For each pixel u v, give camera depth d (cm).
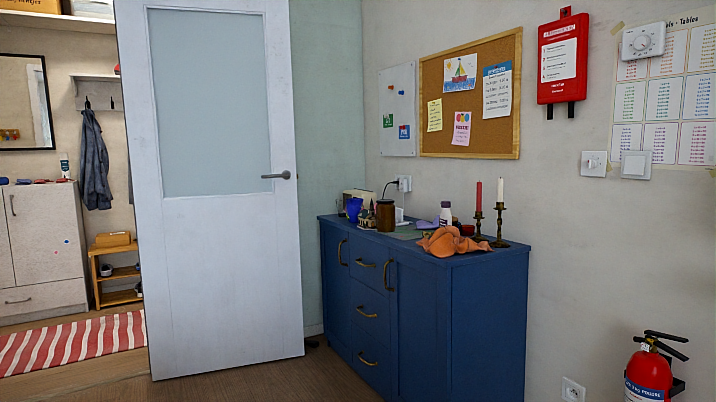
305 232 256.3
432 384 158.1
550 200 151.5
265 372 224.5
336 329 234.8
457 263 143.5
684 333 117.3
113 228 347.6
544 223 154.6
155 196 206.6
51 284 300.5
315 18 244.2
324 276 241.4
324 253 238.7
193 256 215.5
